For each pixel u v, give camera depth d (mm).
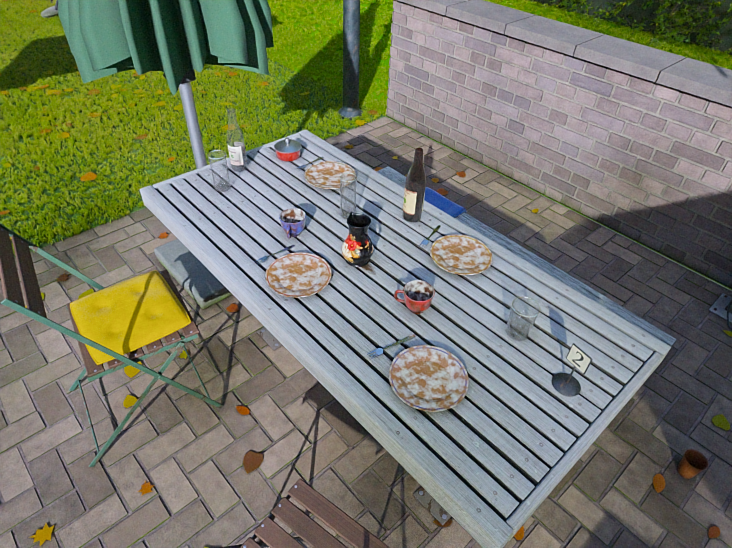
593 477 1864
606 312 1430
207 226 1671
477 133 3439
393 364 1251
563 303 1452
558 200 3189
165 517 1714
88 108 3996
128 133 3711
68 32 1767
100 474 1818
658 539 1712
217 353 2238
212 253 1571
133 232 2855
